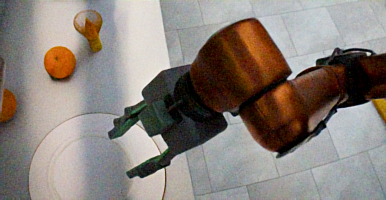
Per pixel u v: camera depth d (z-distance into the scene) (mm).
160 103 402
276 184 1436
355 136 1585
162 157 446
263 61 337
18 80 727
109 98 716
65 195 553
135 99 718
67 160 598
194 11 2085
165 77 412
